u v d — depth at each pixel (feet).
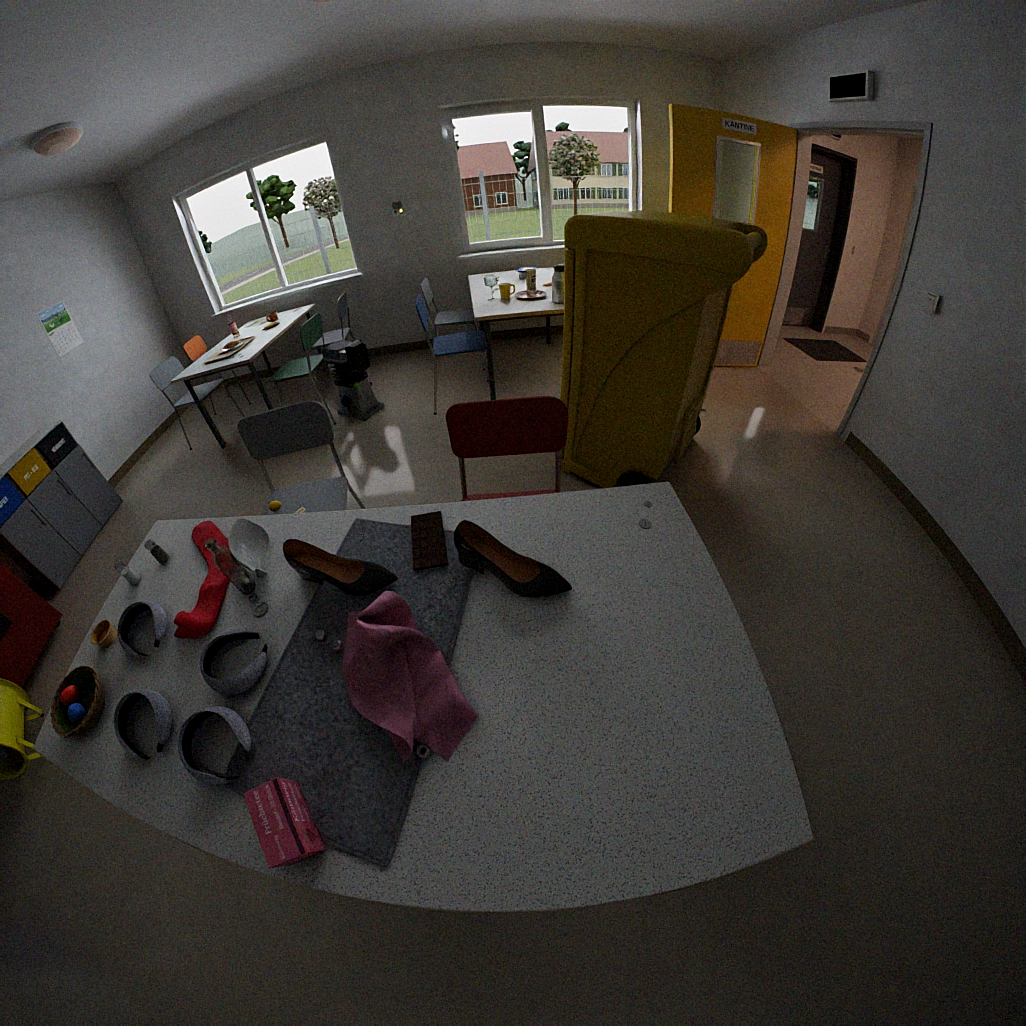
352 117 7.391
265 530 3.005
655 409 4.426
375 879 1.071
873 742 1.865
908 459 3.750
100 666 2.026
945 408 2.811
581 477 6.252
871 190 5.796
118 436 9.217
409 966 1.584
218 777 1.391
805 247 8.422
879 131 2.290
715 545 4.613
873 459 4.654
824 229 7.748
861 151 5.079
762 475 5.394
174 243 9.505
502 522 2.673
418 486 6.783
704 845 0.909
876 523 3.887
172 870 2.168
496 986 1.360
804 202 5.254
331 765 1.522
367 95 6.974
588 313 4.383
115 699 1.816
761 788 1.000
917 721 1.683
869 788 1.540
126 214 8.544
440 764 1.494
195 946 1.499
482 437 3.781
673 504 2.487
